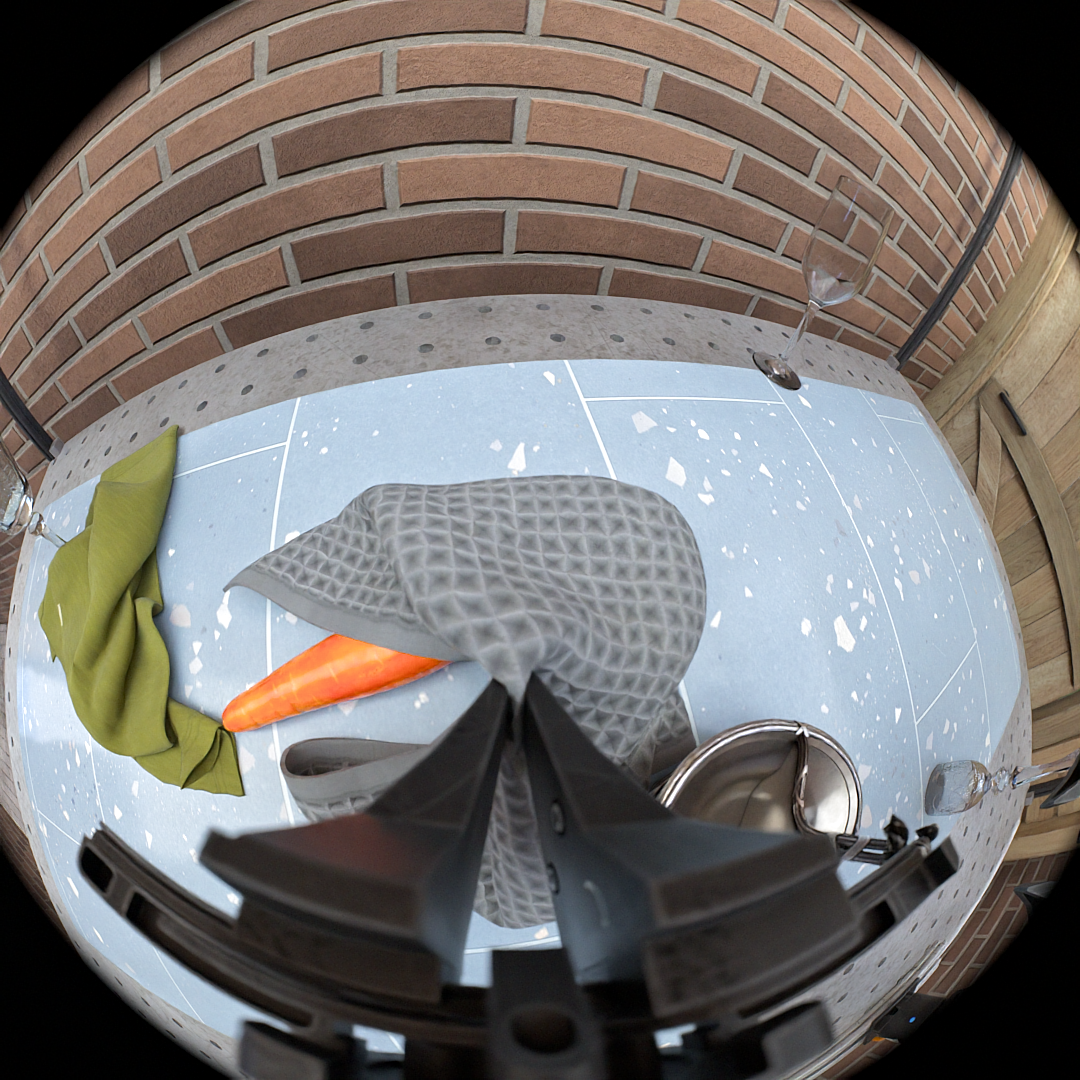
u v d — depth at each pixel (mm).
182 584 153
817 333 436
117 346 194
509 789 90
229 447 197
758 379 285
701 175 228
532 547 135
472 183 229
